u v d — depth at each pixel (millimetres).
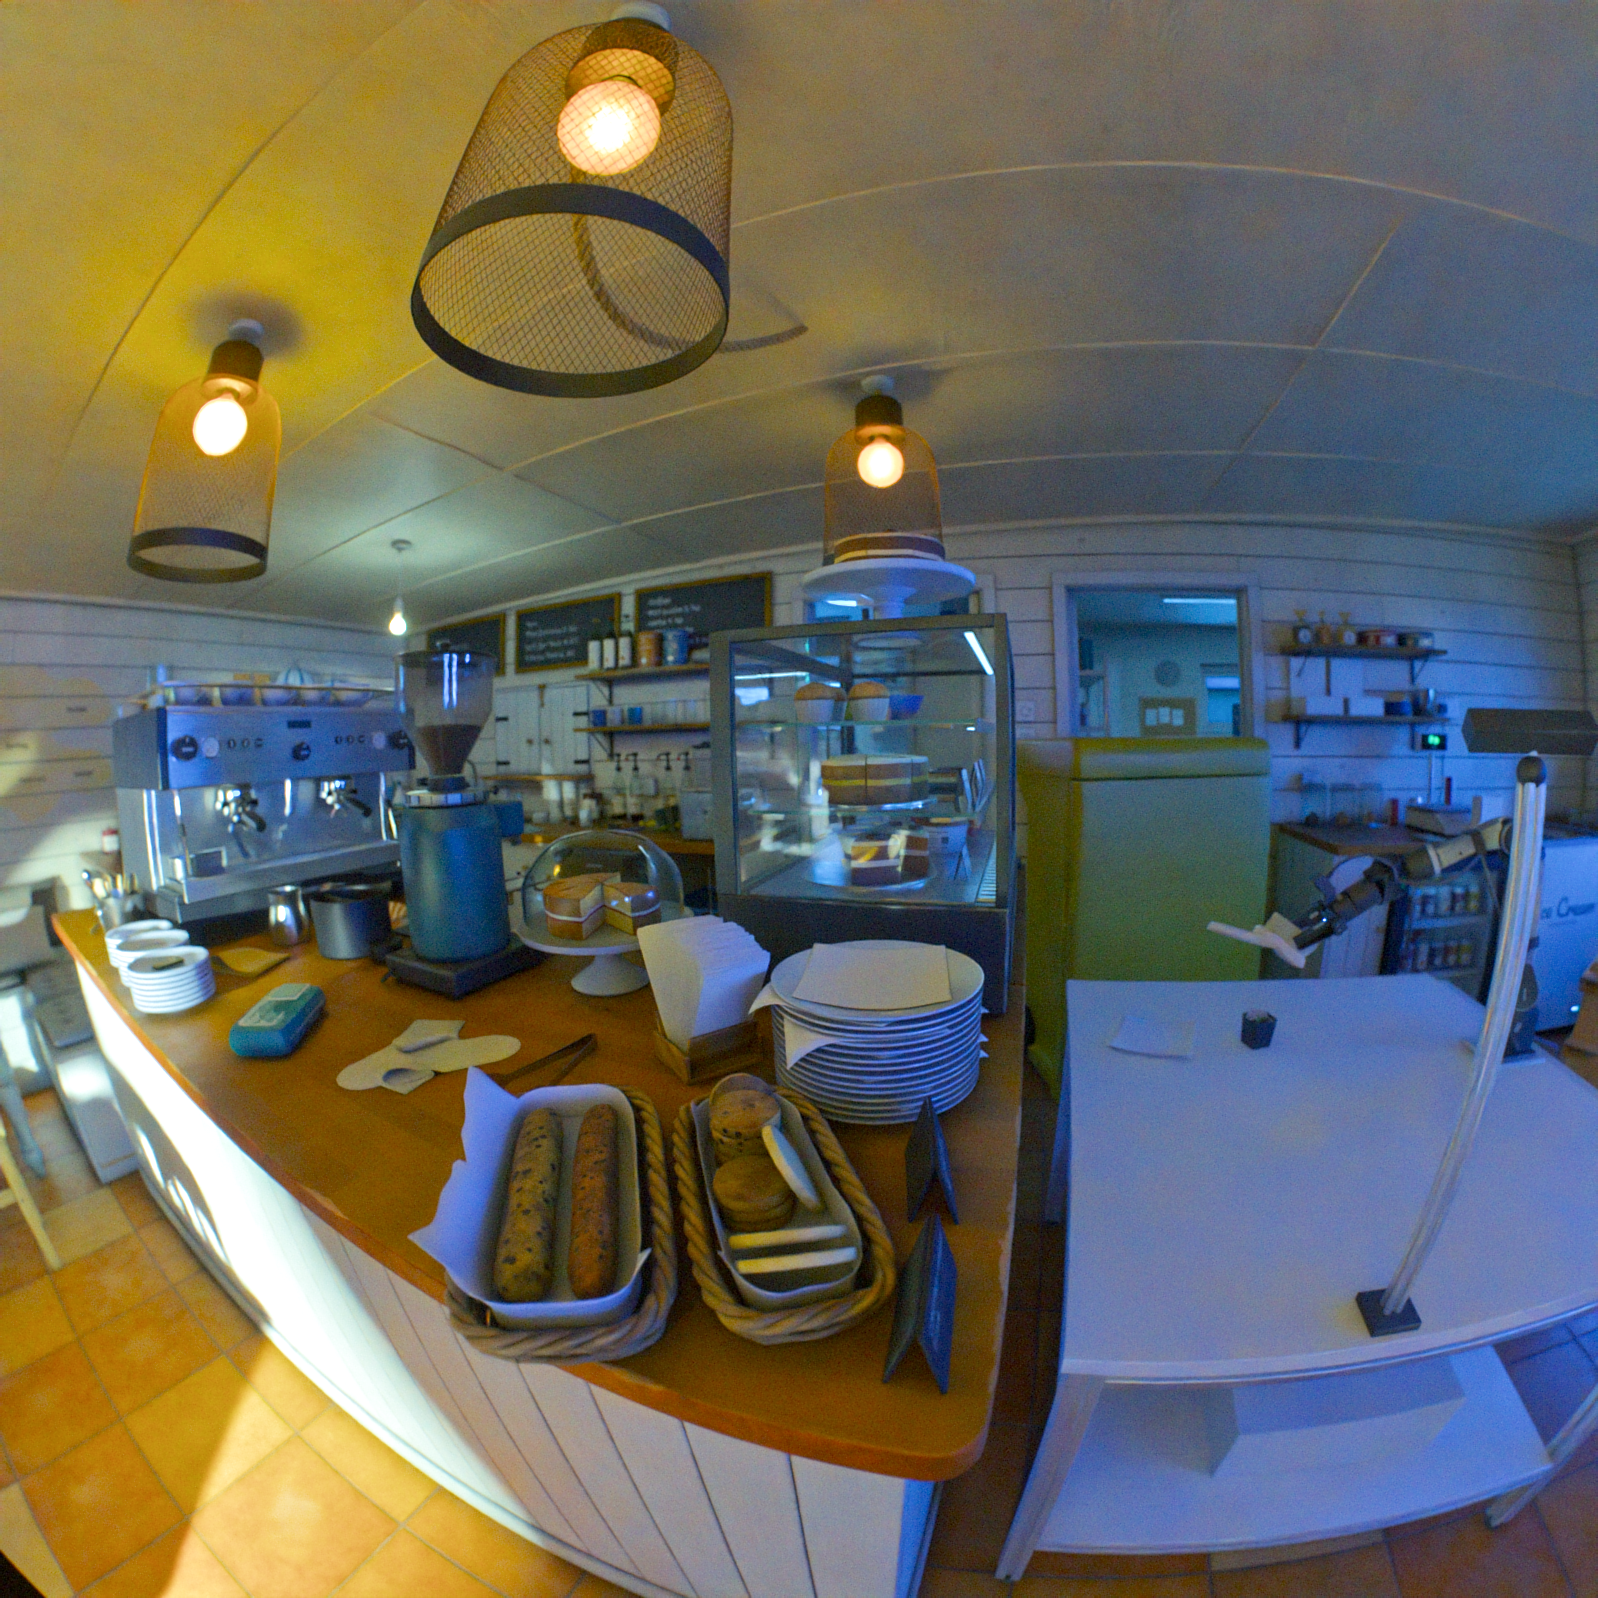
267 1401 561
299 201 531
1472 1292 331
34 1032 1111
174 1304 658
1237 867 2006
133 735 880
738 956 679
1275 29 356
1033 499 2398
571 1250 354
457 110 494
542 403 1417
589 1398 372
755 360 1365
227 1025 638
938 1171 442
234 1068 539
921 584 1008
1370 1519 304
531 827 2935
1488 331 818
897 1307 350
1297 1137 703
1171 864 1986
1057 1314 1105
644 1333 293
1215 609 4672
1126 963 1990
